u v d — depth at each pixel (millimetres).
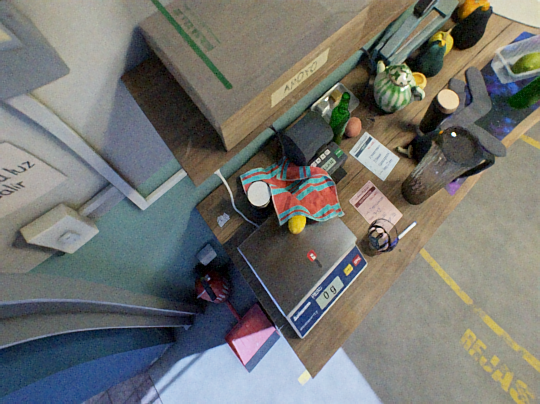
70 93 446
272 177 1004
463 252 1782
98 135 530
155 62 491
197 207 971
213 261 1556
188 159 426
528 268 1752
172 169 759
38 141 463
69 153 511
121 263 886
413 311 1668
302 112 1110
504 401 1542
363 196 978
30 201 522
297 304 774
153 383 1557
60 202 568
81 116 482
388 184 993
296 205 822
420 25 1165
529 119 1074
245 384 1551
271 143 1055
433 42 1076
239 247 824
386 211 959
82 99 464
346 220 950
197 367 1581
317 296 806
